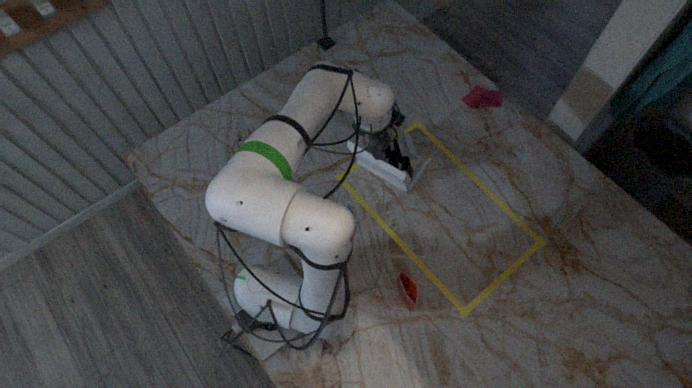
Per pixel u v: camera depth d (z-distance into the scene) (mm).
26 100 1658
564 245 1438
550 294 1371
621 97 1460
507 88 2633
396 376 1278
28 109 1689
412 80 1741
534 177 1547
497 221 1478
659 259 1412
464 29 2842
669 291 1368
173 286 2155
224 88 2248
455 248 1441
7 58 1510
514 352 1300
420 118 1663
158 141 1641
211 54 2038
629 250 1426
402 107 1686
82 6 1521
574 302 1359
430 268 1413
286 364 1297
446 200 1515
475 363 1289
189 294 2136
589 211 1487
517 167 1565
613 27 1270
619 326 1326
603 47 1331
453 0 2956
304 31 2304
